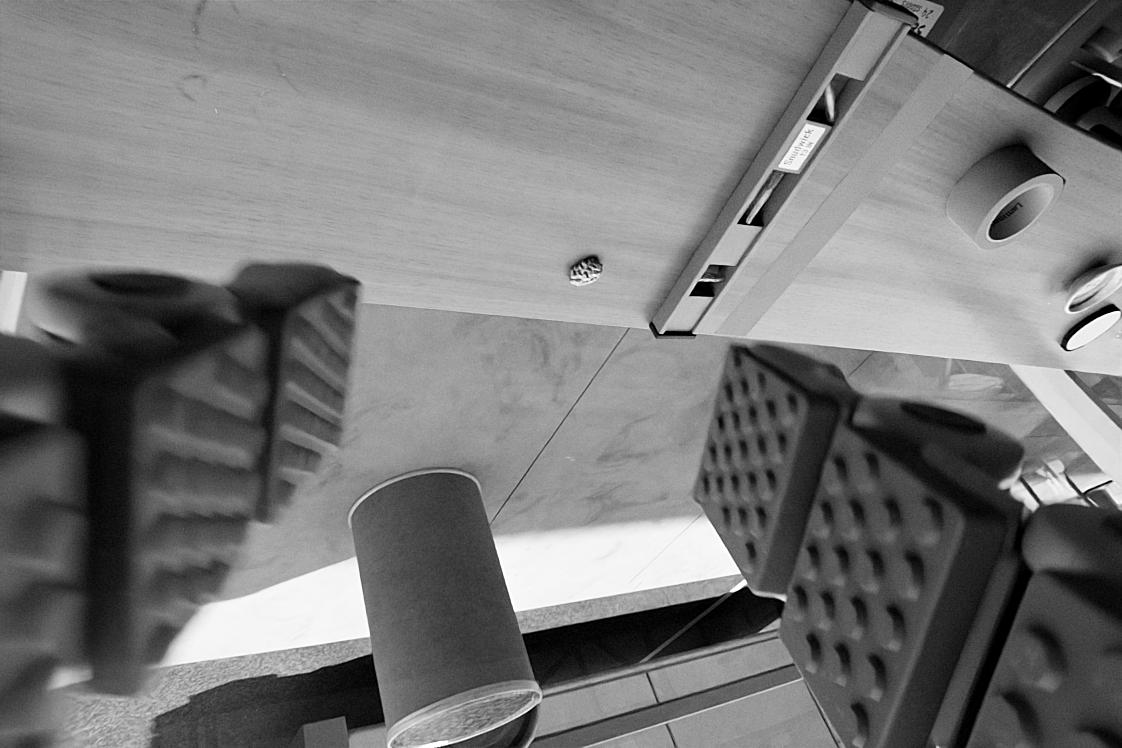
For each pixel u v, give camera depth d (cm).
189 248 45.4
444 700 227.4
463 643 239.7
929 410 6.4
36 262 42.2
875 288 79.2
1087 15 104.1
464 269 55.3
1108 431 128.0
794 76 51.5
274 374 6.3
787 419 6.9
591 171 52.0
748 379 8.1
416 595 249.5
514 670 242.8
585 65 45.1
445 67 42.0
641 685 478.7
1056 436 587.4
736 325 75.3
